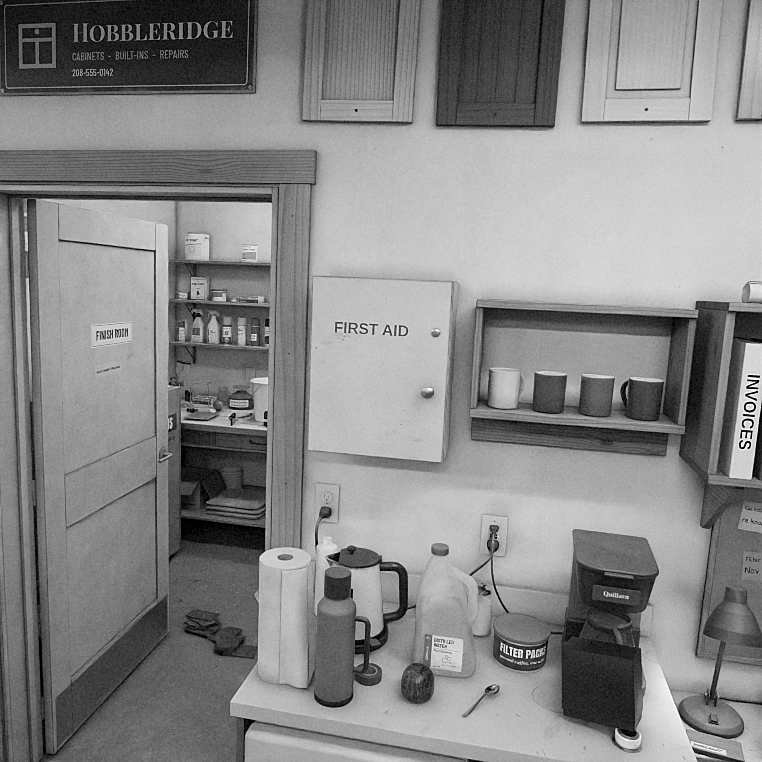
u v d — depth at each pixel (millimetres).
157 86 1841
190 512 4459
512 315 1732
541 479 1773
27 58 1911
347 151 1763
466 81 1669
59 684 2442
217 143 1833
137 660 3019
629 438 1692
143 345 2908
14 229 2101
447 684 1506
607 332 1689
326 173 1782
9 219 2089
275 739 1395
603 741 1333
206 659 3122
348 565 1614
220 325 4849
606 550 1534
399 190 1748
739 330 1625
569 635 1637
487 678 1536
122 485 2797
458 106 1672
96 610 2673
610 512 1748
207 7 1783
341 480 1890
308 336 1853
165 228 3015
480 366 1684
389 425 1682
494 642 1616
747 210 1586
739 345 1427
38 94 1919
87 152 1894
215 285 4816
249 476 4963
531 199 1684
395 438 1684
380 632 1659
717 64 1557
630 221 1643
